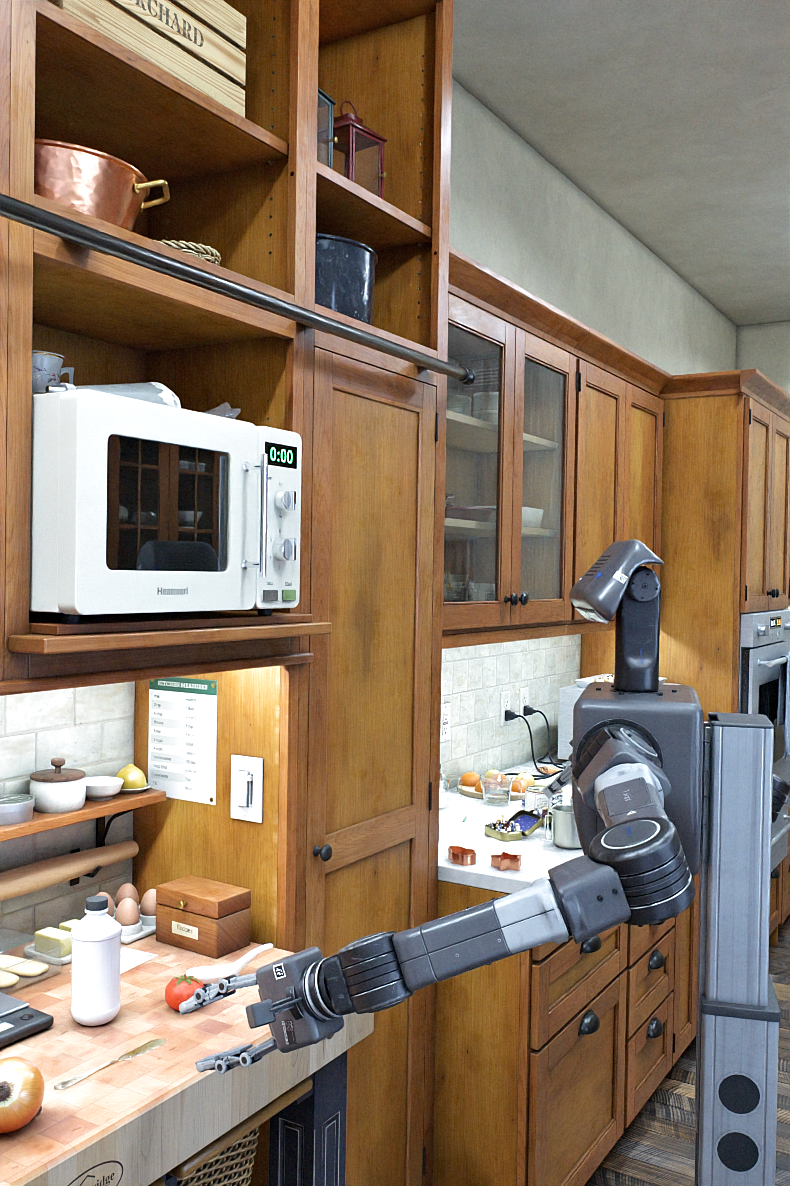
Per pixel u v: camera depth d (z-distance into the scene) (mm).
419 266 2330
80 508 1334
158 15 1607
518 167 3506
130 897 1921
